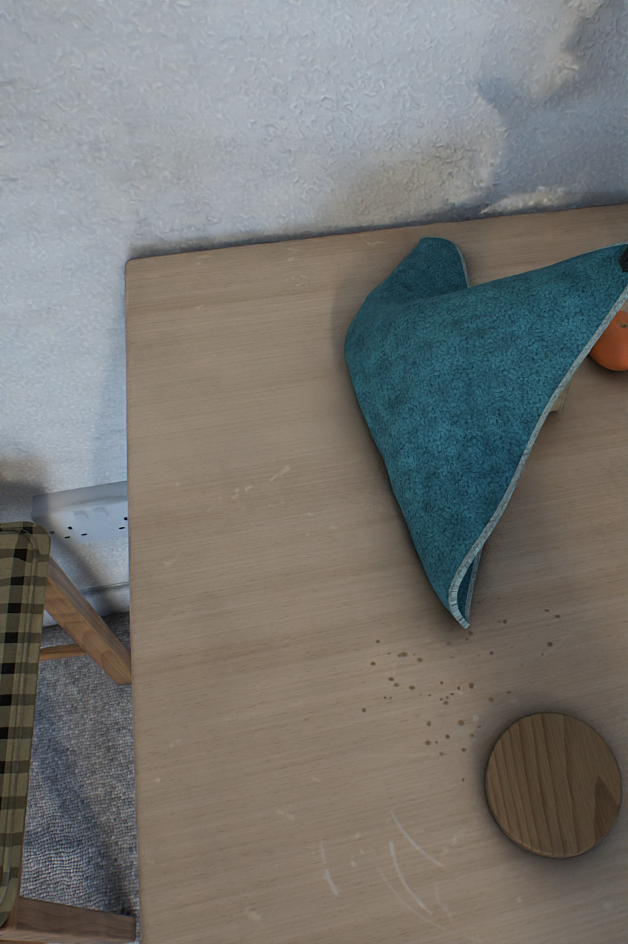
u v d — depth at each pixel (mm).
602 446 602
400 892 422
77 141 610
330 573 529
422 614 516
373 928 412
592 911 422
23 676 743
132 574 520
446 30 608
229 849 429
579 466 591
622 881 432
